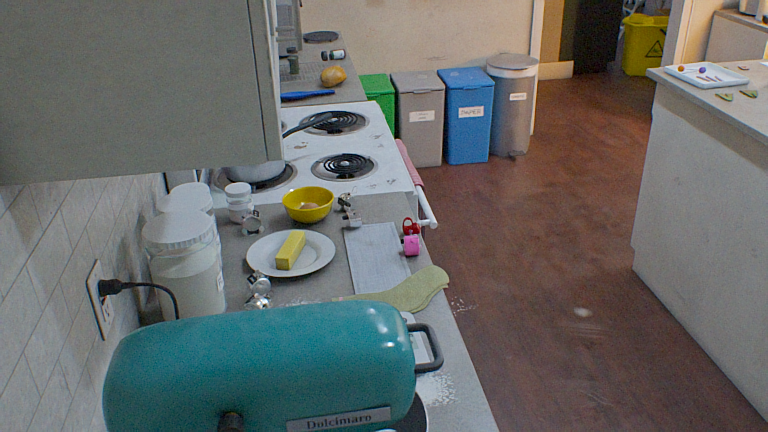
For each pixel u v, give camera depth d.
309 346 0.683
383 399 0.699
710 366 2.470
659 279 2.821
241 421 0.667
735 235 2.293
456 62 4.197
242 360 0.669
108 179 1.187
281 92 2.553
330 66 2.791
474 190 3.797
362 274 1.428
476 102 3.924
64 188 0.965
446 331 1.256
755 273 2.210
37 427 0.798
